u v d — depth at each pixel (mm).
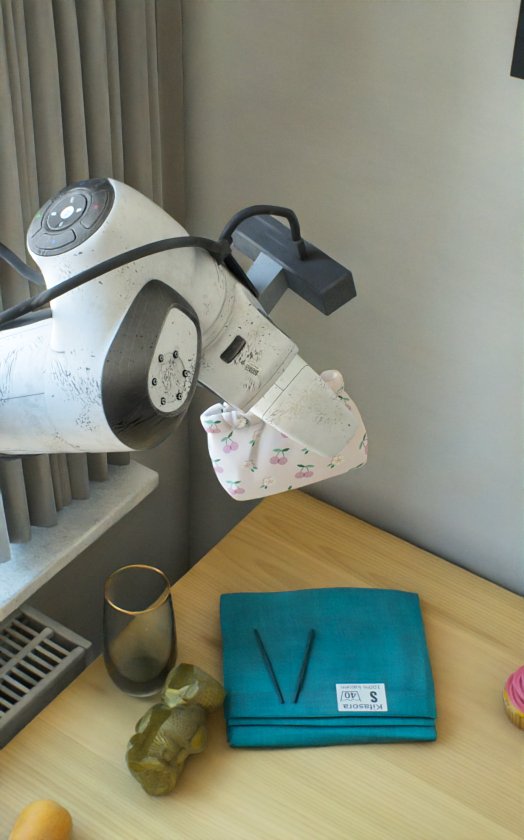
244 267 1460
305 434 954
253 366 910
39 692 1339
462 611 1407
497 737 1274
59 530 1316
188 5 1320
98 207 833
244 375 911
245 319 922
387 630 1352
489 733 1278
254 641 1337
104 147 1144
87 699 1306
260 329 916
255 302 944
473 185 1223
